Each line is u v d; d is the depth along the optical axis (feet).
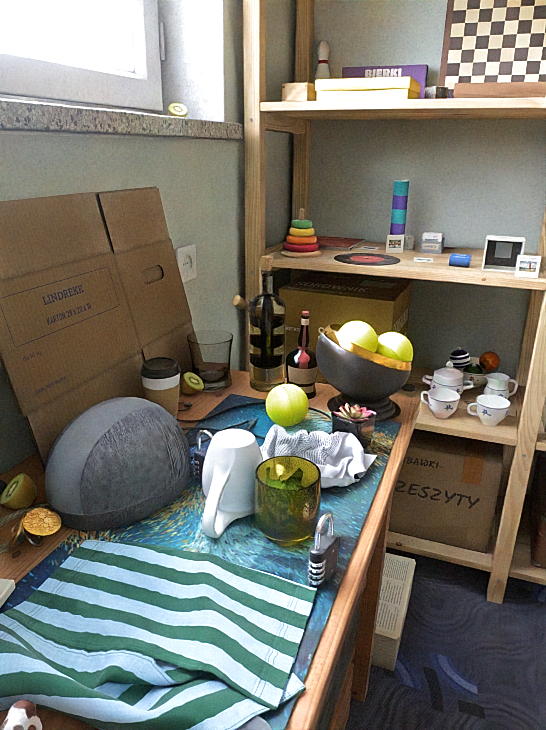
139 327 3.244
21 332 2.465
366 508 2.361
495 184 5.232
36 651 1.625
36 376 2.520
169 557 2.053
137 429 2.257
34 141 2.595
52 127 2.538
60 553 2.077
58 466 2.167
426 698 4.180
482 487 4.932
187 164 3.906
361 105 4.110
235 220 4.763
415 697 4.188
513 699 4.167
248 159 4.558
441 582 5.336
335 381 3.050
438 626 4.833
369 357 2.918
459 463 4.937
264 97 4.448
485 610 5.003
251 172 4.586
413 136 5.356
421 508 5.231
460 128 5.183
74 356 2.748
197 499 2.413
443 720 4.012
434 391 4.965
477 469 4.889
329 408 3.264
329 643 1.717
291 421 2.968
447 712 4.071
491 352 5.470
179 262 3.929
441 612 4.982
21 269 2.497
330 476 2.503
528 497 5.993
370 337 2.970
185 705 1.416
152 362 3.021
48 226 2.665
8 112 2.298
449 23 4.731
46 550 2.106
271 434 2.685
